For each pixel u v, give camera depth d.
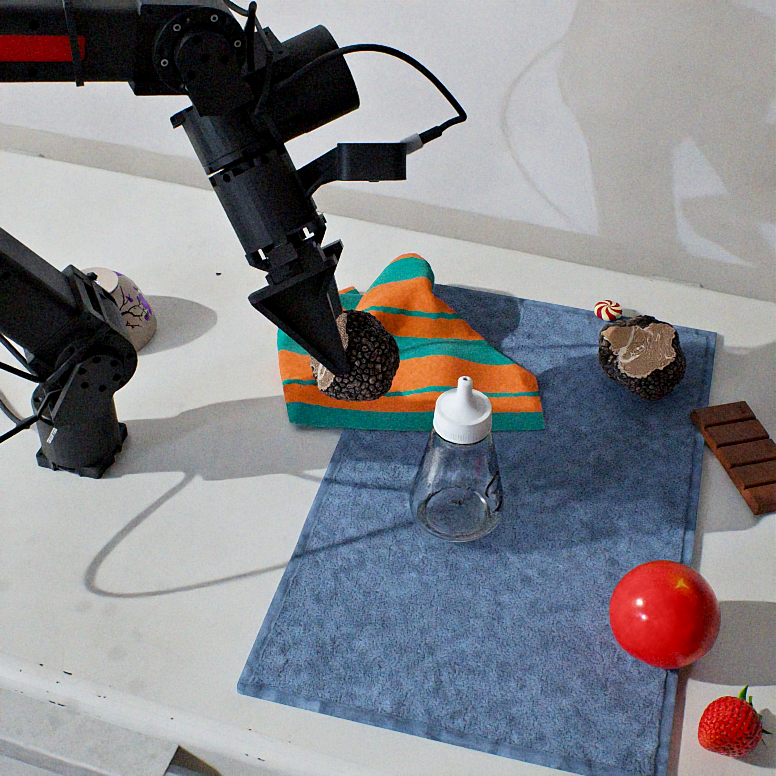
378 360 0.829
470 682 0.803
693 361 1.047
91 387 0.883
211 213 1.216
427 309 1.041
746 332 1.083
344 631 0.833
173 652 0.824
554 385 1.022
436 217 1.322
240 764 0.781
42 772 0.903
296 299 0.808
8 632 0.835
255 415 0.999
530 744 0.769
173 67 0.764
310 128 0.832
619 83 1.154
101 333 0.866
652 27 1.109
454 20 1.168
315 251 0.775
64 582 0.868
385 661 0.815
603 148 1.203
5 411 0.992
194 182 1.400
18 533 0.902
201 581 0.870
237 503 0.926
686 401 1.009
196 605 0.854
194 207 1.224
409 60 0.797
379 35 1.204
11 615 0.846
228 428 0.987
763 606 0.857
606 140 1.197
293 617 0.842
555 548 0.890
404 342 1.045
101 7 0.729
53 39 0.725
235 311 1.100
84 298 0.868
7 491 0.933
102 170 1.277
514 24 1.150
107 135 1.397
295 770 0.768
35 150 1.447
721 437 0.967
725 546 0.898
